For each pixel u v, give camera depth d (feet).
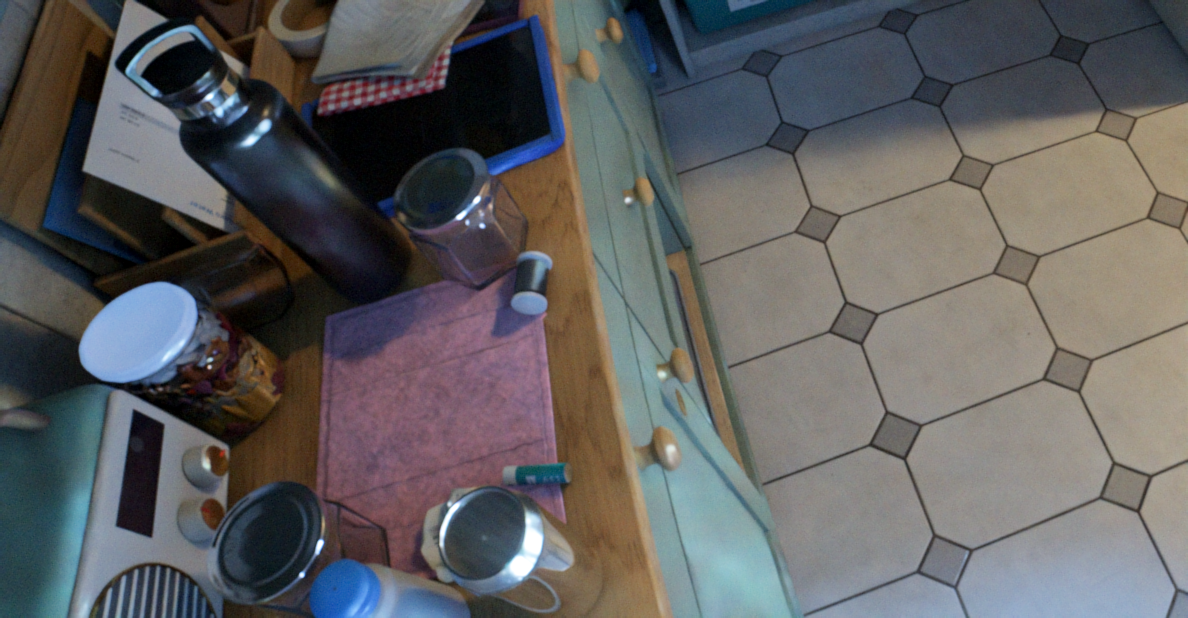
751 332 5.601
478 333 2.333
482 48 2.847
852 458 5.192
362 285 2.296
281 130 1.916
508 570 1.670
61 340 2.080
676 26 6.280
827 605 4.756
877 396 5.398
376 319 2.346
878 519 5.009
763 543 4.384
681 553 2.621
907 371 5.487
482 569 1.849
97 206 2.106
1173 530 5.004
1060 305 5.740
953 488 5.113
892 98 6.605
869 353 5.544
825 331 5.619
